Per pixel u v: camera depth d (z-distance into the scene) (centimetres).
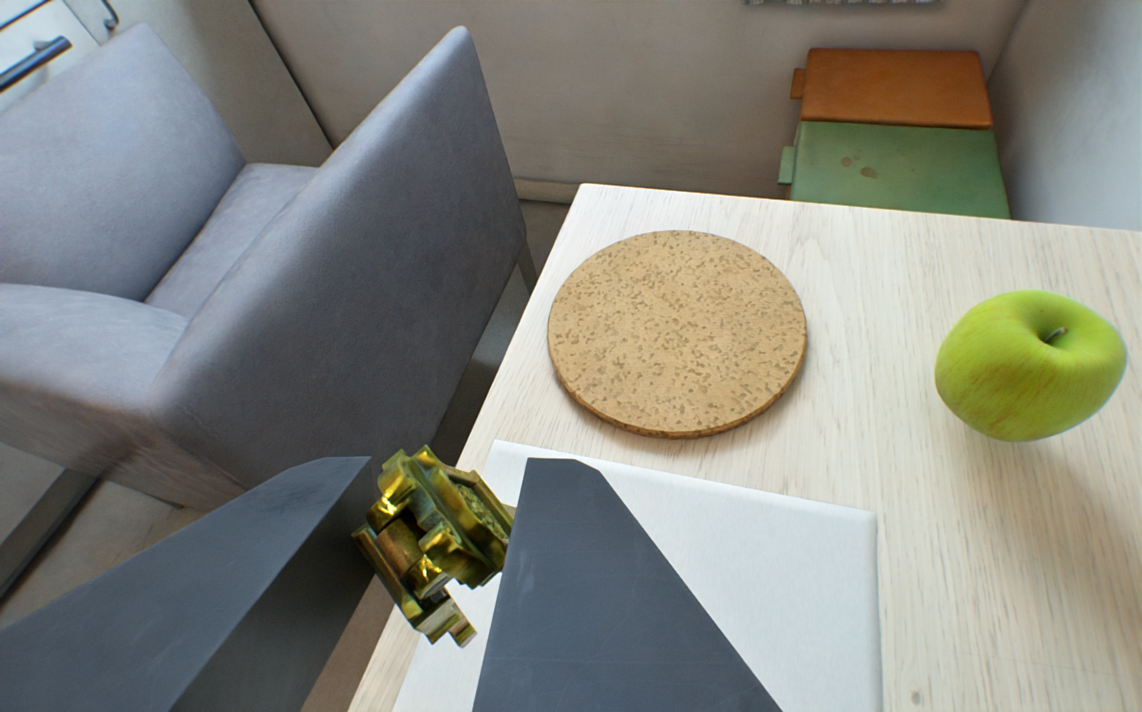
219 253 92.9
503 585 7.7
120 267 87.3
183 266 94.5
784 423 35.3
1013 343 26.8
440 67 76.0
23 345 52.8
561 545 8.6
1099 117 68.4
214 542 8.6
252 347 53.0
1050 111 80.8
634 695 6.0
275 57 149.0
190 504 75.3
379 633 101.2
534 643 6.7
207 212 103.8
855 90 100.1
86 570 115.9
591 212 49.5
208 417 49.7
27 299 61.9
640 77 127.4
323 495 9.9
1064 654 26.4
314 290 59.1
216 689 6.6
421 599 9.7
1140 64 62.3
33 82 100.5
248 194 104.1
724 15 111.5
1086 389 25.6
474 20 127.9
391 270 70.9
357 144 65.6
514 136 151.9
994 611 27.8
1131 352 35.0
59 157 82.6
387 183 67.9
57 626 7.0
